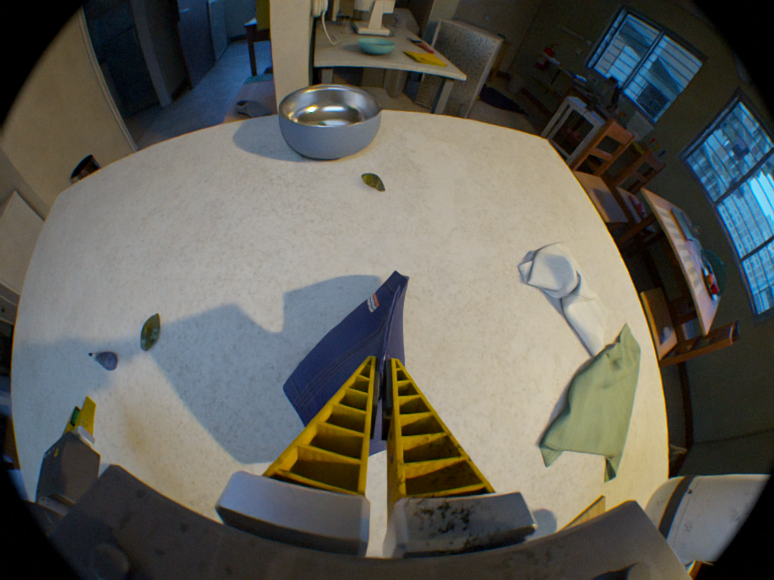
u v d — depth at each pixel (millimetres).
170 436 225
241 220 366
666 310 930
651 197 789
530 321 390
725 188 705
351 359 242
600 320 414
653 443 334
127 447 193
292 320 324
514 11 1841
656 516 114
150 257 310
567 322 405
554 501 272
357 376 87
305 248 367
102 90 562
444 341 350
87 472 75
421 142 522
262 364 294
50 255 236
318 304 339
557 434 307
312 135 363
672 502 104
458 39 1225
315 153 402
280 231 371
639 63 1011
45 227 246
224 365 282
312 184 418
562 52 1853
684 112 819
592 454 312
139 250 309
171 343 274
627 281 504
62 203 285
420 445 60
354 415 68
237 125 462
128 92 1138
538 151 641
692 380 1203
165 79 1264
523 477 287
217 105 1550
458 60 1384
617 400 358
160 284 299
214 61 2002
